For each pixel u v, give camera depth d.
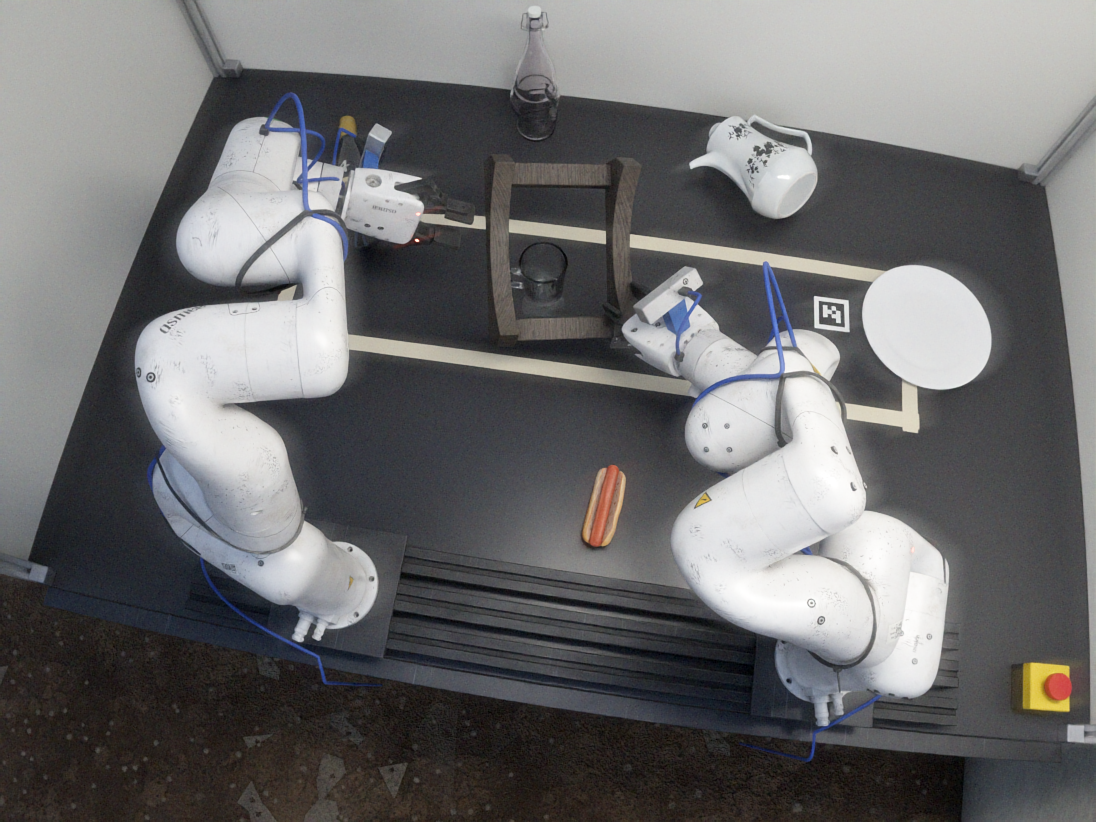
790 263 1.332
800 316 1.296
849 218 1.368
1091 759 1.258
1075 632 1.106
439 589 1.137
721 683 1.058
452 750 1.740
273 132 0.797
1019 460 1.206
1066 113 1.252
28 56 0.967
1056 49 1.130
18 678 1.776
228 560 0.803
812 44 1.242
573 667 1.066
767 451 0.712
